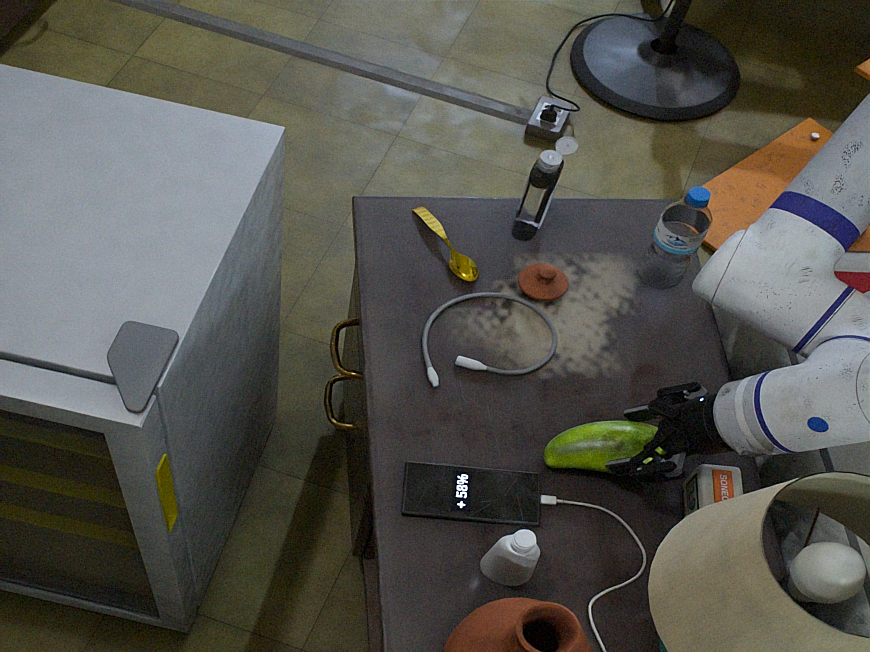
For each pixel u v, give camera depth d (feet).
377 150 8.011
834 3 9.509
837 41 9.233
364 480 5.256
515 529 4.385
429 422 4.612
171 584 5.116
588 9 9.124
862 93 8.907
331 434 6.693
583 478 4.543
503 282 5.058
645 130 8.414
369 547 5.814
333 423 5.609
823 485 3.514
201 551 5.478
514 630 3.527
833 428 3.705
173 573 4.950
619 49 8.679
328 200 7.704
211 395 4.527
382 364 4.745
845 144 4.114
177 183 4.128
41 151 4.144
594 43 8.736
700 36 8.914
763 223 4.158
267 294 5.088
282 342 7.019
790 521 4.561
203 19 8.542
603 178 8.093
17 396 3.570
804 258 4.061
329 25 8.688
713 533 3.402
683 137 8.415
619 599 4.269
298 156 7.899
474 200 5.313
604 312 5.024
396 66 8.513
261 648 5.935
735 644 3.269
